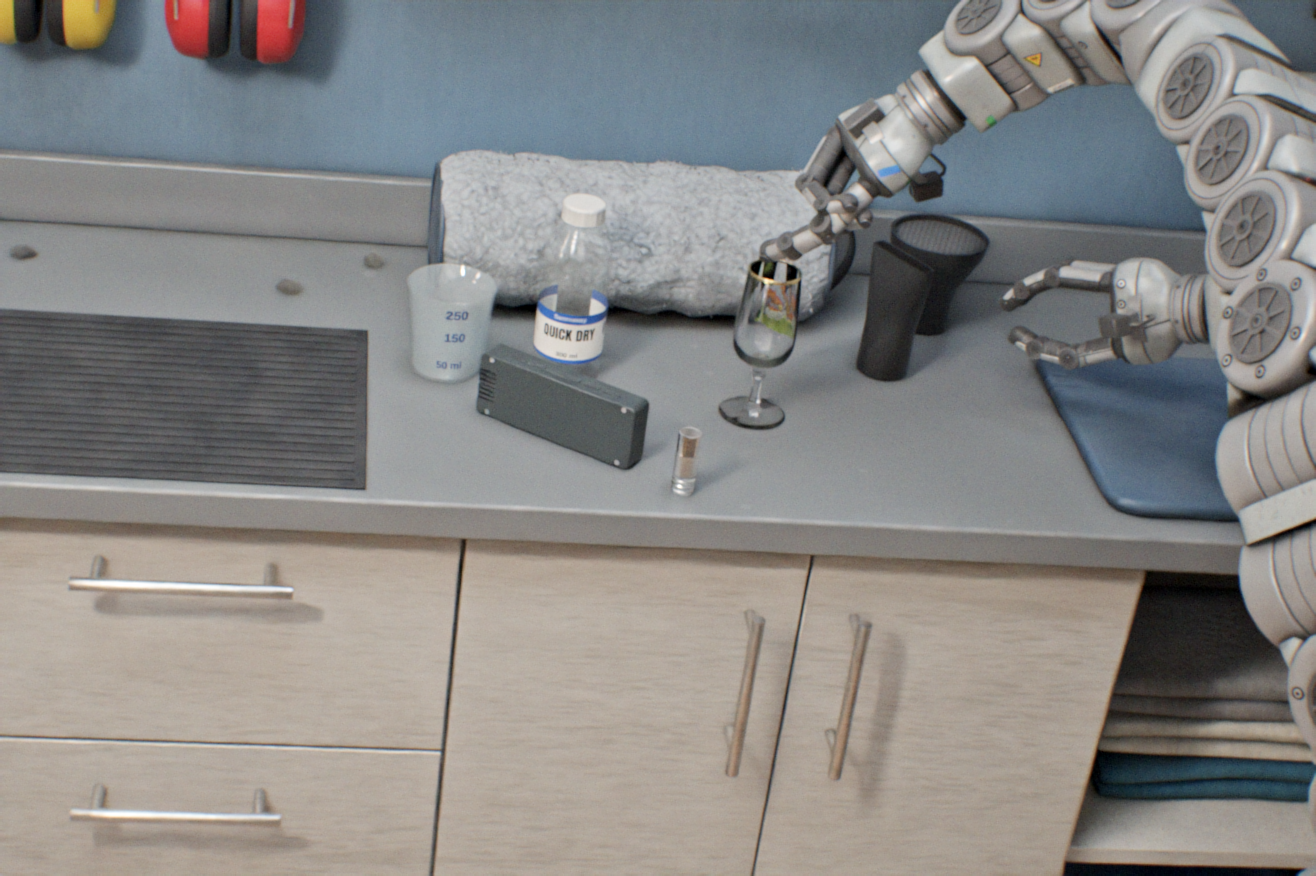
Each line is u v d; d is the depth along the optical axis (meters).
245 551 1.888
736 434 2.008
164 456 1.856
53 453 1.837
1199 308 1.912
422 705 1.987
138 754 1.984
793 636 1.989
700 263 2.112
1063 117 2.279
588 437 1.933
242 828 2.037
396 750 2.012
